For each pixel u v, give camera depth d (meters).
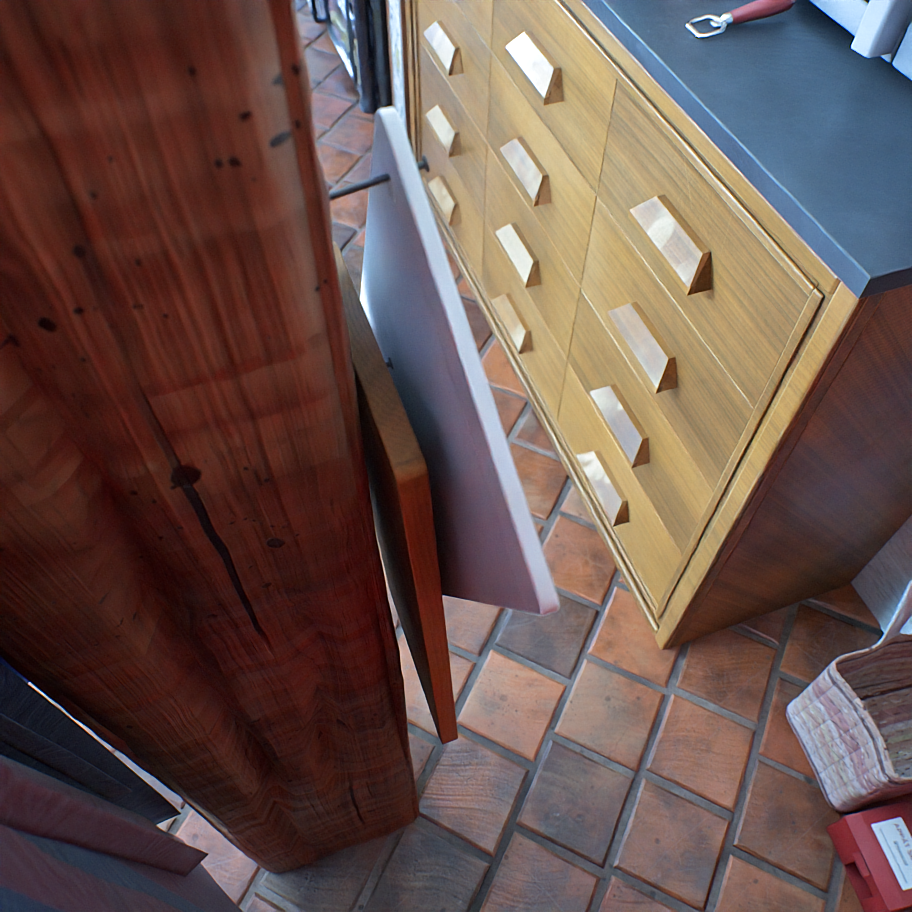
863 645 1.471
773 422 0.934
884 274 0.730
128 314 0.333
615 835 1.287
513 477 0.356
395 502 0.486
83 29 0.243
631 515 1.451
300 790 0.944
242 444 0.421
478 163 1.726
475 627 1.488
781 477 1.021
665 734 1.375
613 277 1.257
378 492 0.618
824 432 0.958
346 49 2.353
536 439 1.745
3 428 0.359
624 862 1.260
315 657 0.694
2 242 0.288
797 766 1.345
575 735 1.374
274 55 0.274
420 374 0.471
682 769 1.341
